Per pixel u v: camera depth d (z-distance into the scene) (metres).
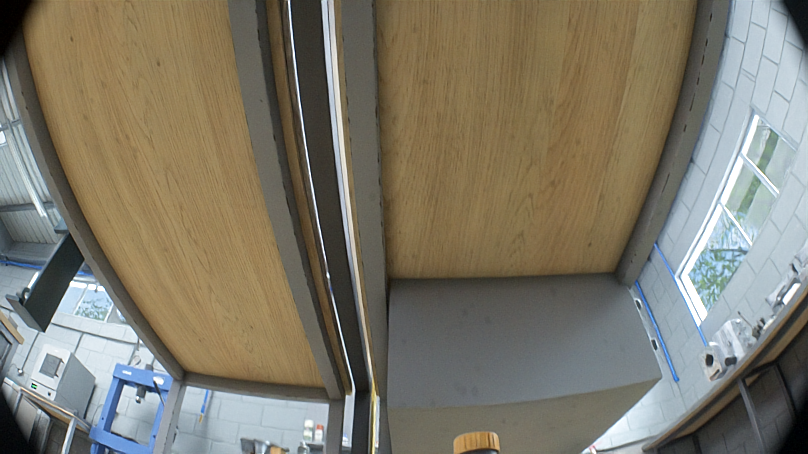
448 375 0.583
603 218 0.651
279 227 0.608
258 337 0.886
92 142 0.529
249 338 0.891
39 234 4.064
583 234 0.675
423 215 0.646
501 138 0.554
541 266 0.726
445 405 0.543
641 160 0.570
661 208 0.584
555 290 0.710
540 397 0.544
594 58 0.466
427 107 0.525
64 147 0.528
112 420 2.221
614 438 2.504
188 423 2.598
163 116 0.514
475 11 0.436
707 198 2.573
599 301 0.684
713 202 2.503
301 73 0.488
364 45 0.429
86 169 0.565
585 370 0.574
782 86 1.508
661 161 0.559
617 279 0.723
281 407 2.827
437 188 0.612
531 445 0.708
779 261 1.689
